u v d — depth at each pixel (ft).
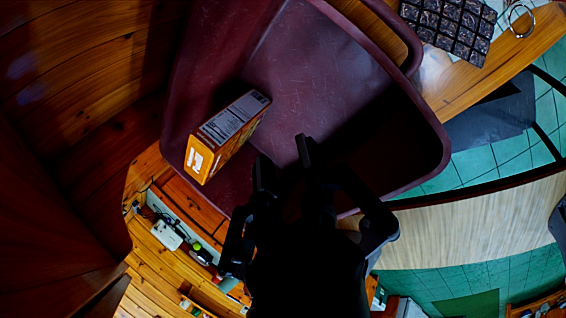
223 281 4.676
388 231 0.309
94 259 0.580
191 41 0.726
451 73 0.756
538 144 1.883
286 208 1.443
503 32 0.448
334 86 1.147
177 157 1.426
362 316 0.257
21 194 0.284
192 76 0.953
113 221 1.178
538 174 0.703
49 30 0.452
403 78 0.436
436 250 1.662
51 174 0.989
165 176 4.934
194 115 1.357
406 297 7.674
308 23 0.987
